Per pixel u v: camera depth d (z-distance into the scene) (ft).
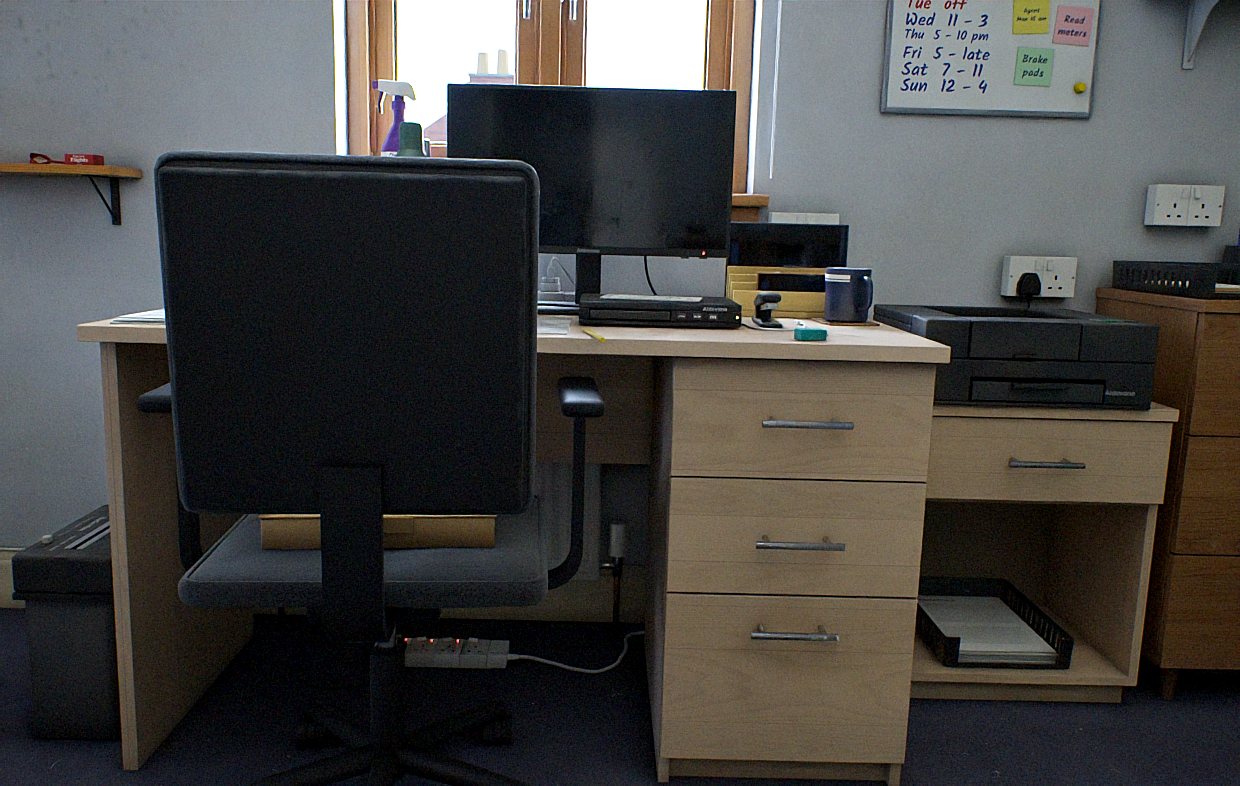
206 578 4.138
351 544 3.856
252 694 6.288
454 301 3.730
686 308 5.397
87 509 7.482
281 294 3.681
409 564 4.265
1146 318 6.545
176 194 3.569
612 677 6.649
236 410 3.778
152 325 4.920
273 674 6.571
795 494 5.081
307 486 3.871
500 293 3.734
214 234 3.612
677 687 5.251
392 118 7.440
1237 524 6.138
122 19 6.915
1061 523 7.290
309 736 5.618
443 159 3.706
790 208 7.118
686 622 5.193
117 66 6.965
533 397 3.947
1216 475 6.088
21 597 5.511
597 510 7.146
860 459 5.051
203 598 4.091
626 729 5.965
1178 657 6.278
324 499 3.816
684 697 5.260
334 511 3.827
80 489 7.457
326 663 6.753
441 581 4.175
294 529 4.372
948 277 7.196
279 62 6.960
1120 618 6.440
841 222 7.134
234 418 3.785
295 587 4.114
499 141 6.132
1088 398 5.915
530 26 7.333
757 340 4.938
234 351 3.722
